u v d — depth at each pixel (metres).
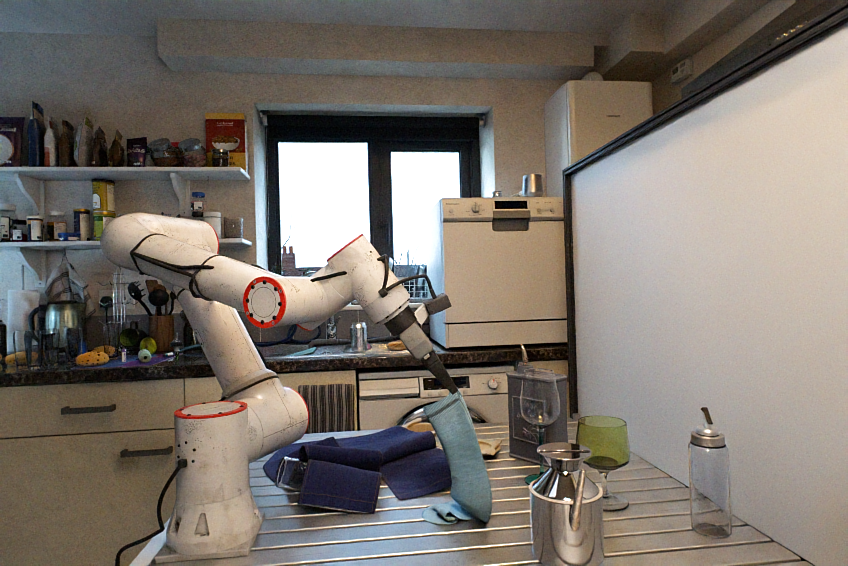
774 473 0.820
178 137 2.393
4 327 2.127
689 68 2.326
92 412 1.745
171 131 2.390
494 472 1.156
